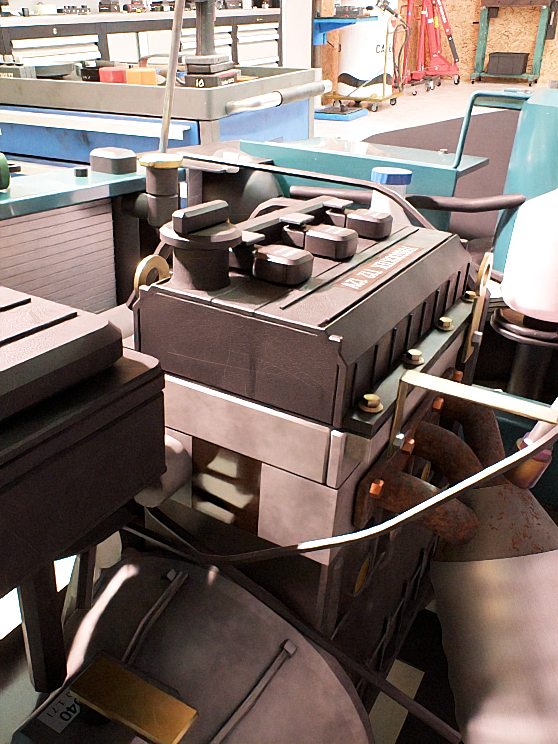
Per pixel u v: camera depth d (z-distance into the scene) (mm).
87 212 775
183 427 480
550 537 480
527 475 495
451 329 556
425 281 533
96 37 3580
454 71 8537
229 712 446
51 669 429
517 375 916
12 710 768
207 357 447
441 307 579
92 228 789
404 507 478
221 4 4738
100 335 385
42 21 3267
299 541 465
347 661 442
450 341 552
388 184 810
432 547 768
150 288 450
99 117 1413
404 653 877
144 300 456
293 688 468
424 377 434
